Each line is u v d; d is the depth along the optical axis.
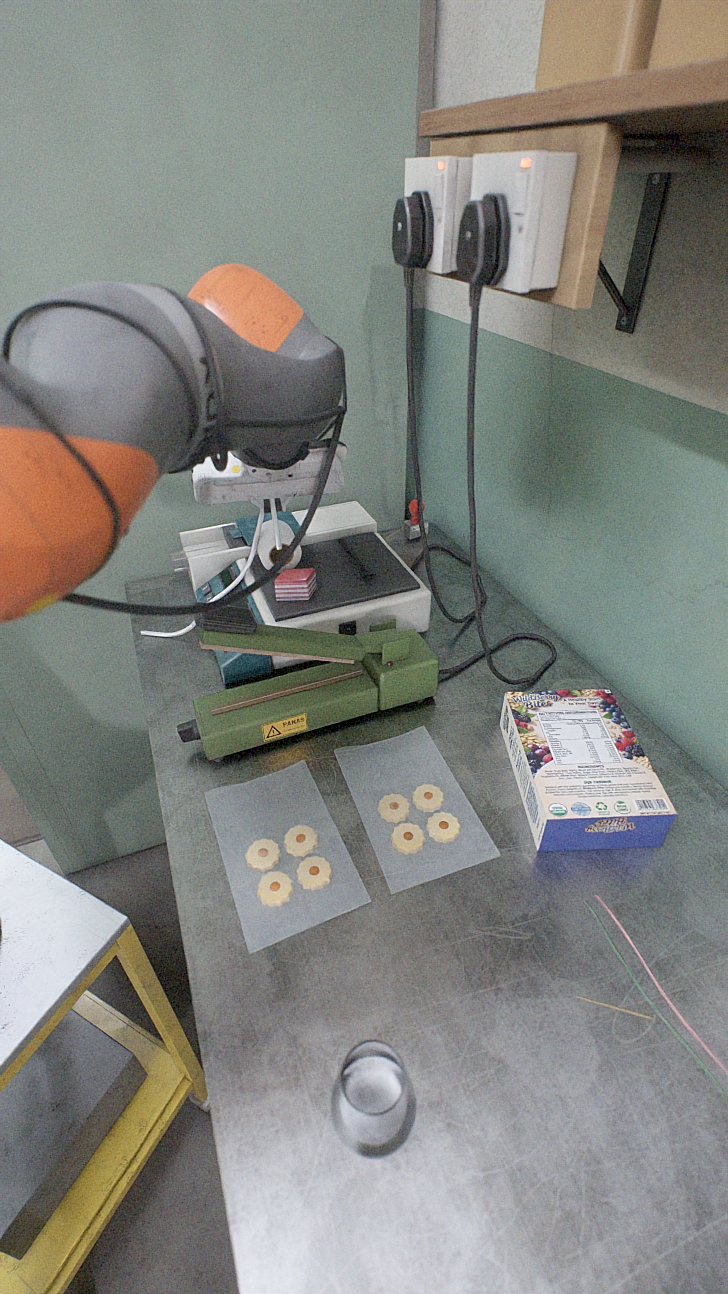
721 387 0.627
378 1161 0.465
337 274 1.017
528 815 0.707
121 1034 1.097
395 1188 0.452
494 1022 0.540
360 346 1.099
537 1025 0.538
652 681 0.820
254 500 0.837
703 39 0.411
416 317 1.156
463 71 0.884
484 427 1.053
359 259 1.017
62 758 1.364
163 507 1.129
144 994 0.844
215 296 0.551
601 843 0.670
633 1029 0.535
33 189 0.817
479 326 0.997
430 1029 0.536
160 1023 0.903
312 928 0.609
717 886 0.642
